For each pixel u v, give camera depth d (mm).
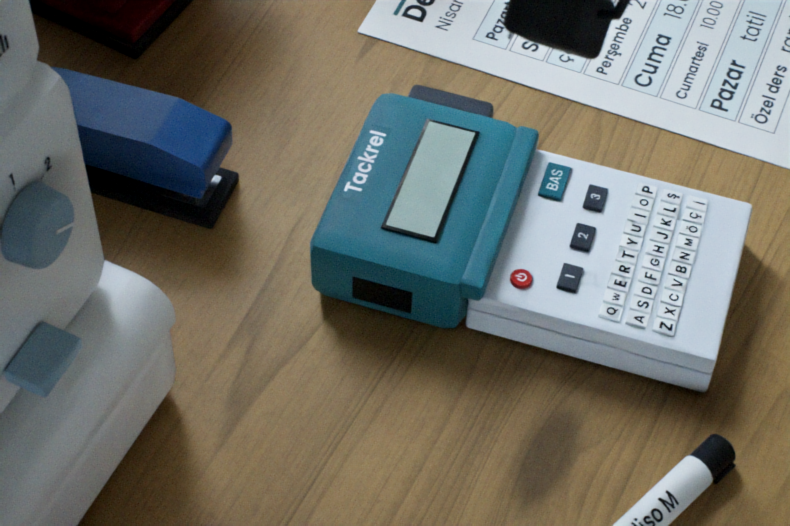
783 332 769
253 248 795
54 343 626
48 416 644
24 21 559
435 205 755
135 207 810
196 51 879
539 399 743
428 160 772
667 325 731
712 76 874
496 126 789
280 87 864
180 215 799
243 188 819
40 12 889
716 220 773
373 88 865
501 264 753
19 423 640
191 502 706
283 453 722
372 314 771
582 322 734
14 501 626
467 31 892
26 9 561
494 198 763
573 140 844
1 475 626
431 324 761
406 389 745
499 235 750
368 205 756
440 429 732
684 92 866
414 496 710
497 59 878
